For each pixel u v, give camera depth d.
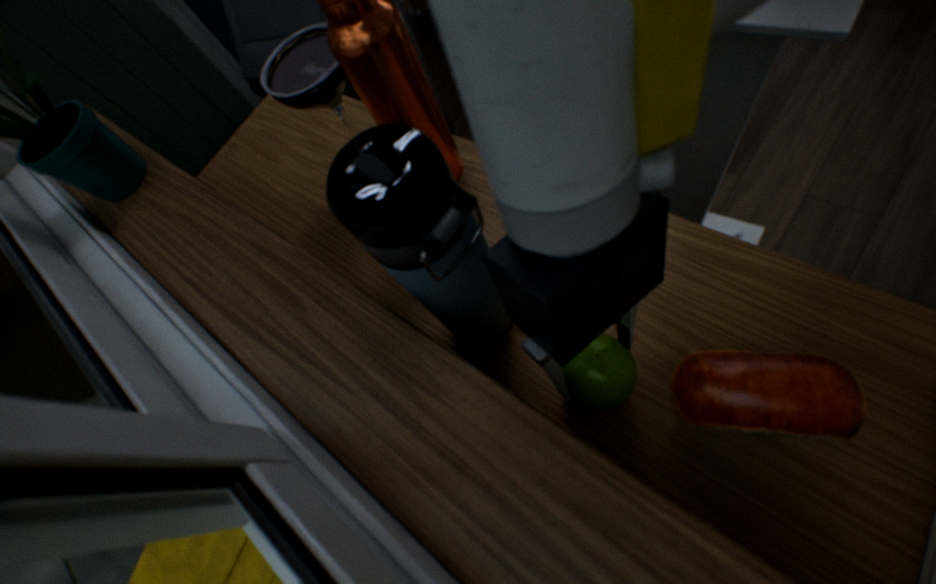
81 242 0.419
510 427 0.242
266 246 0.360
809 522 0.318
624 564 0.201
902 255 1.057
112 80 1.412
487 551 0.221
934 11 1.274
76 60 1.323
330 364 0.295
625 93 0.155
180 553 0.686
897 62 1.249
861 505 0.313
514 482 0.230
